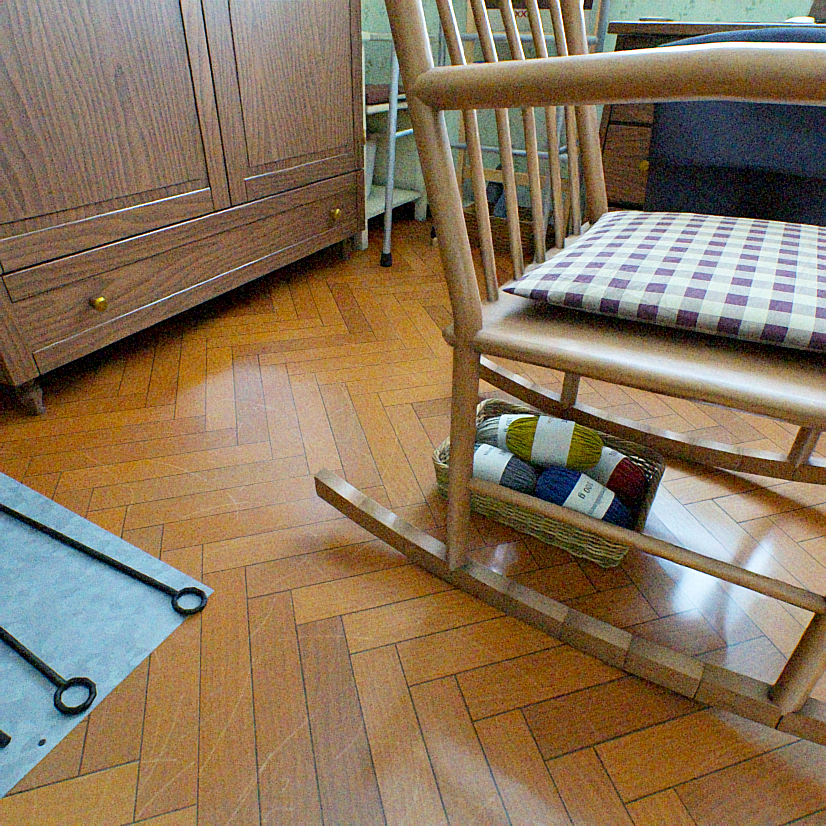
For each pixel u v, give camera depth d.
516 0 1.745
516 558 0.845
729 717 0.653
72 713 0.631
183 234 1.254
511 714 0.650
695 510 0.942
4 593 0.769
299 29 1.387
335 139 1.630
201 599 0.769
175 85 1.135
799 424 0.459
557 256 0.660
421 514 0.918
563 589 0.800
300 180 1.546
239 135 1.319
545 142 2.080
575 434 0.878
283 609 0.761
